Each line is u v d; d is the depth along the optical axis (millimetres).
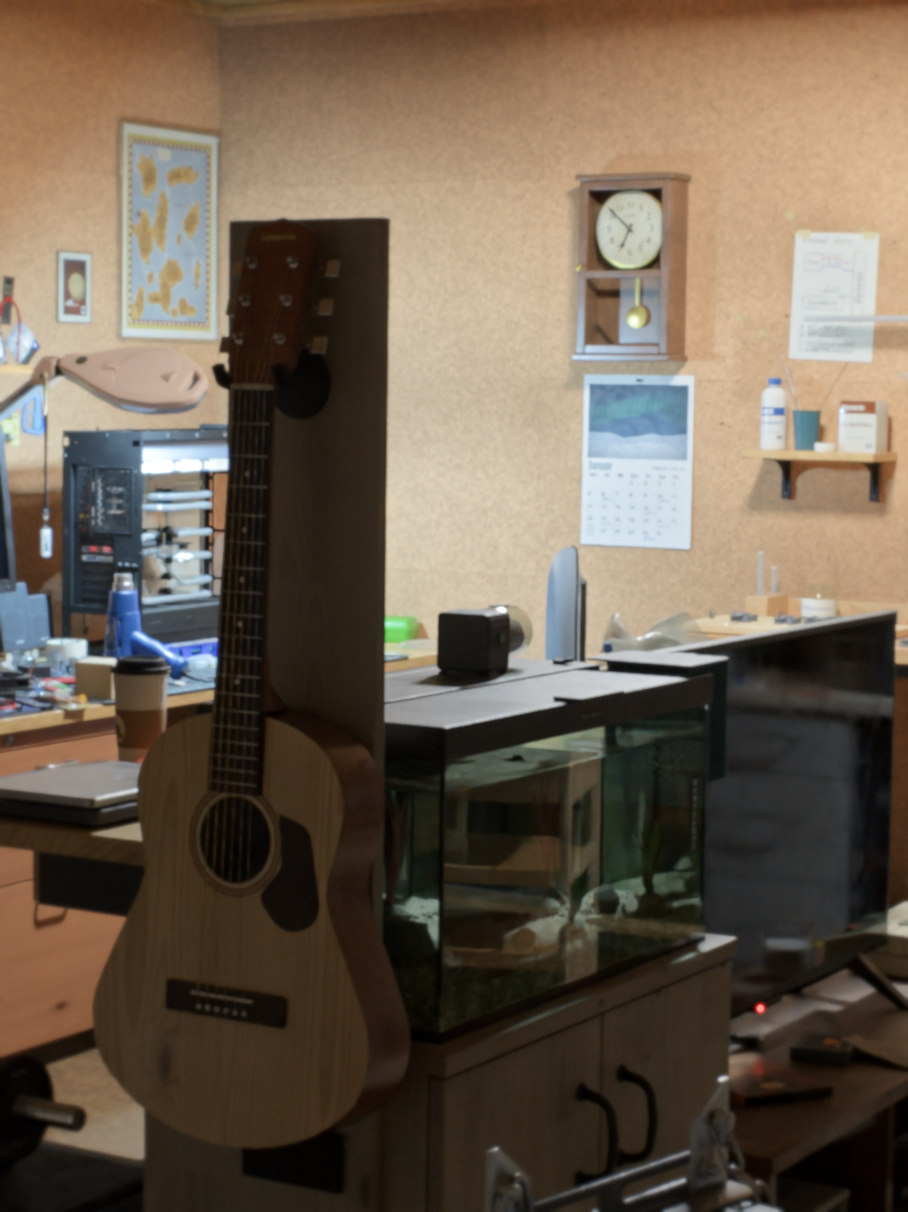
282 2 6870
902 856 6159
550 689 2891
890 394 6098
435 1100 2560
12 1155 3025
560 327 6537
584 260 6378
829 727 3801
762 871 3626
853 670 3867
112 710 5372
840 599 6197
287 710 2547
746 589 6322
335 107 6839
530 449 6606
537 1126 2721
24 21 6335
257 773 2479
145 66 6746
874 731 3952
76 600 6151
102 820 3206
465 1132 2594
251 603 2483
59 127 6469
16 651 6082
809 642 3721
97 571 6116
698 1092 3055
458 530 6732
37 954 5257
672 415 6389
